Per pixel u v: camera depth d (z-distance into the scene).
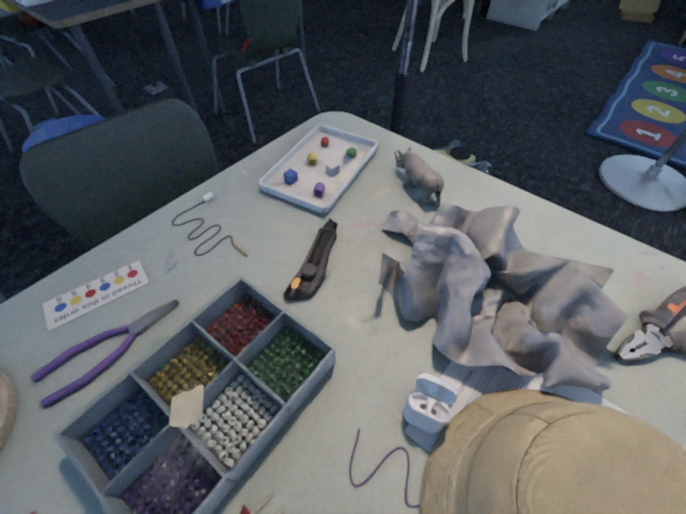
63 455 0.359
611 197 1.603
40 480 0.345
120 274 0.499
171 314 0.461
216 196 0.604
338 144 0.694
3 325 0.450
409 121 2.004
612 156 1.798
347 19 3.018
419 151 0.686
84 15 1.287
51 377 0.409
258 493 0.339
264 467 0.352
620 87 2.239
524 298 0.464
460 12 3.129
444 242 0.417
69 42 2.705
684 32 2.828
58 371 0.413
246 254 0.520
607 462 0.252
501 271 0.451
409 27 1.033
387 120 2.010
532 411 0.304
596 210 1.550
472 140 1.886
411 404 0.349
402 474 0.348
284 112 2.064
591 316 0.406
